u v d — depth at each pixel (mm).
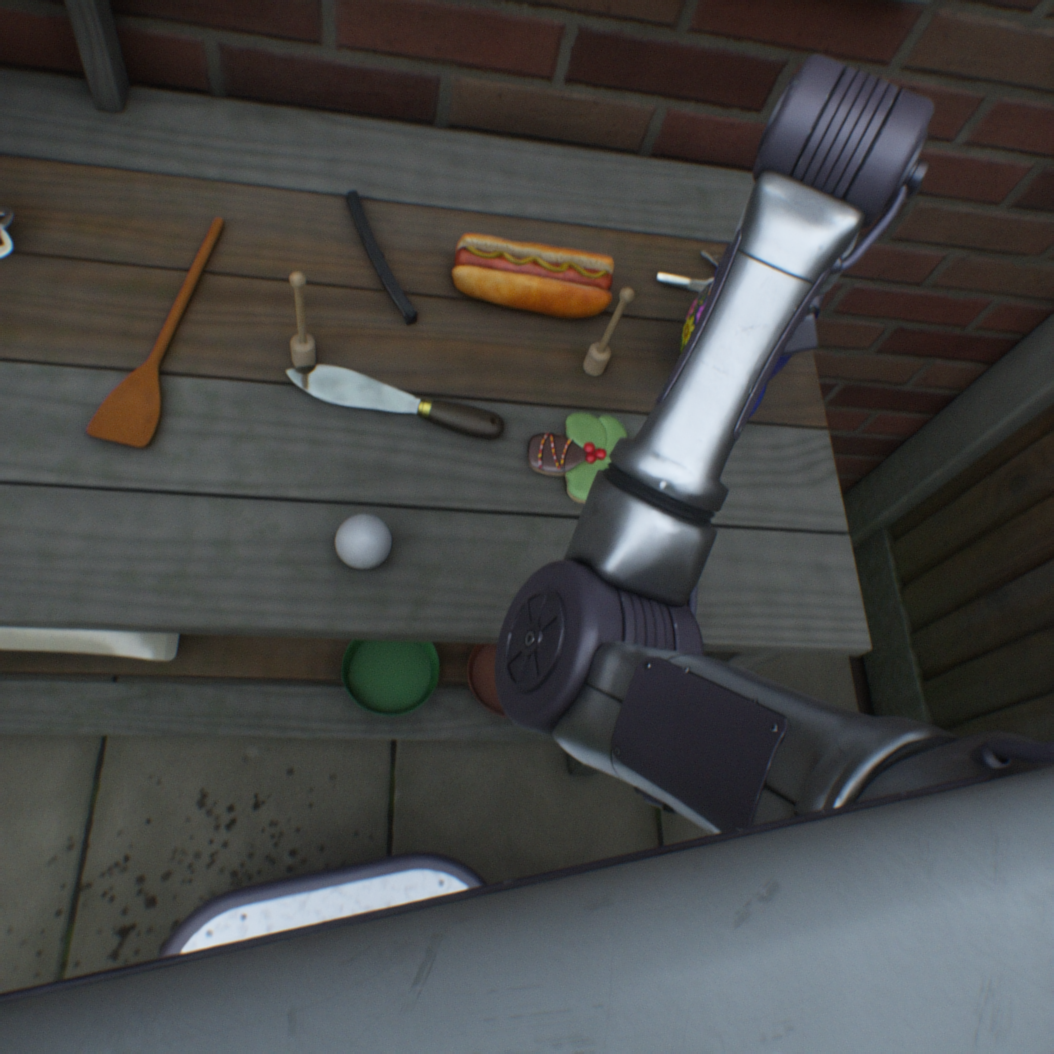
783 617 747
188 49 848
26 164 799
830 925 118
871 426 1525
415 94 899
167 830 1350
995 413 1345
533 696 473
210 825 1364
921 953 118
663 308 870
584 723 441
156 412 710
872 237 471
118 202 800
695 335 474
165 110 858
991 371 1360
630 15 827
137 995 105
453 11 819
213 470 706
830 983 114
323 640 1292
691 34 846
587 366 812
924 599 1545
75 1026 101
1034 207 1064
